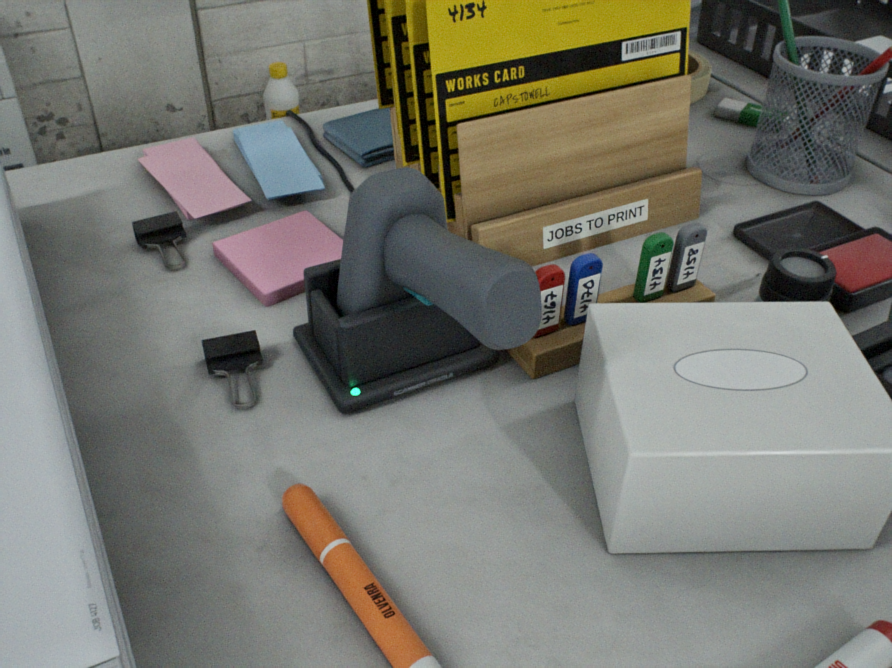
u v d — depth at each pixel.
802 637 0.389
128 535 0.427
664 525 0.409
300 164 0.696
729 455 0.380
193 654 0.378
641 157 0.639
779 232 0.646
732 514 0.405
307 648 0.381
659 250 0.525
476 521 0.437
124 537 0.426
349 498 0.447
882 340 0.524
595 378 0.446
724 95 0.843
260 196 0.681
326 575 0.411
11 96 1.625
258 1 2.043
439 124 0.579
